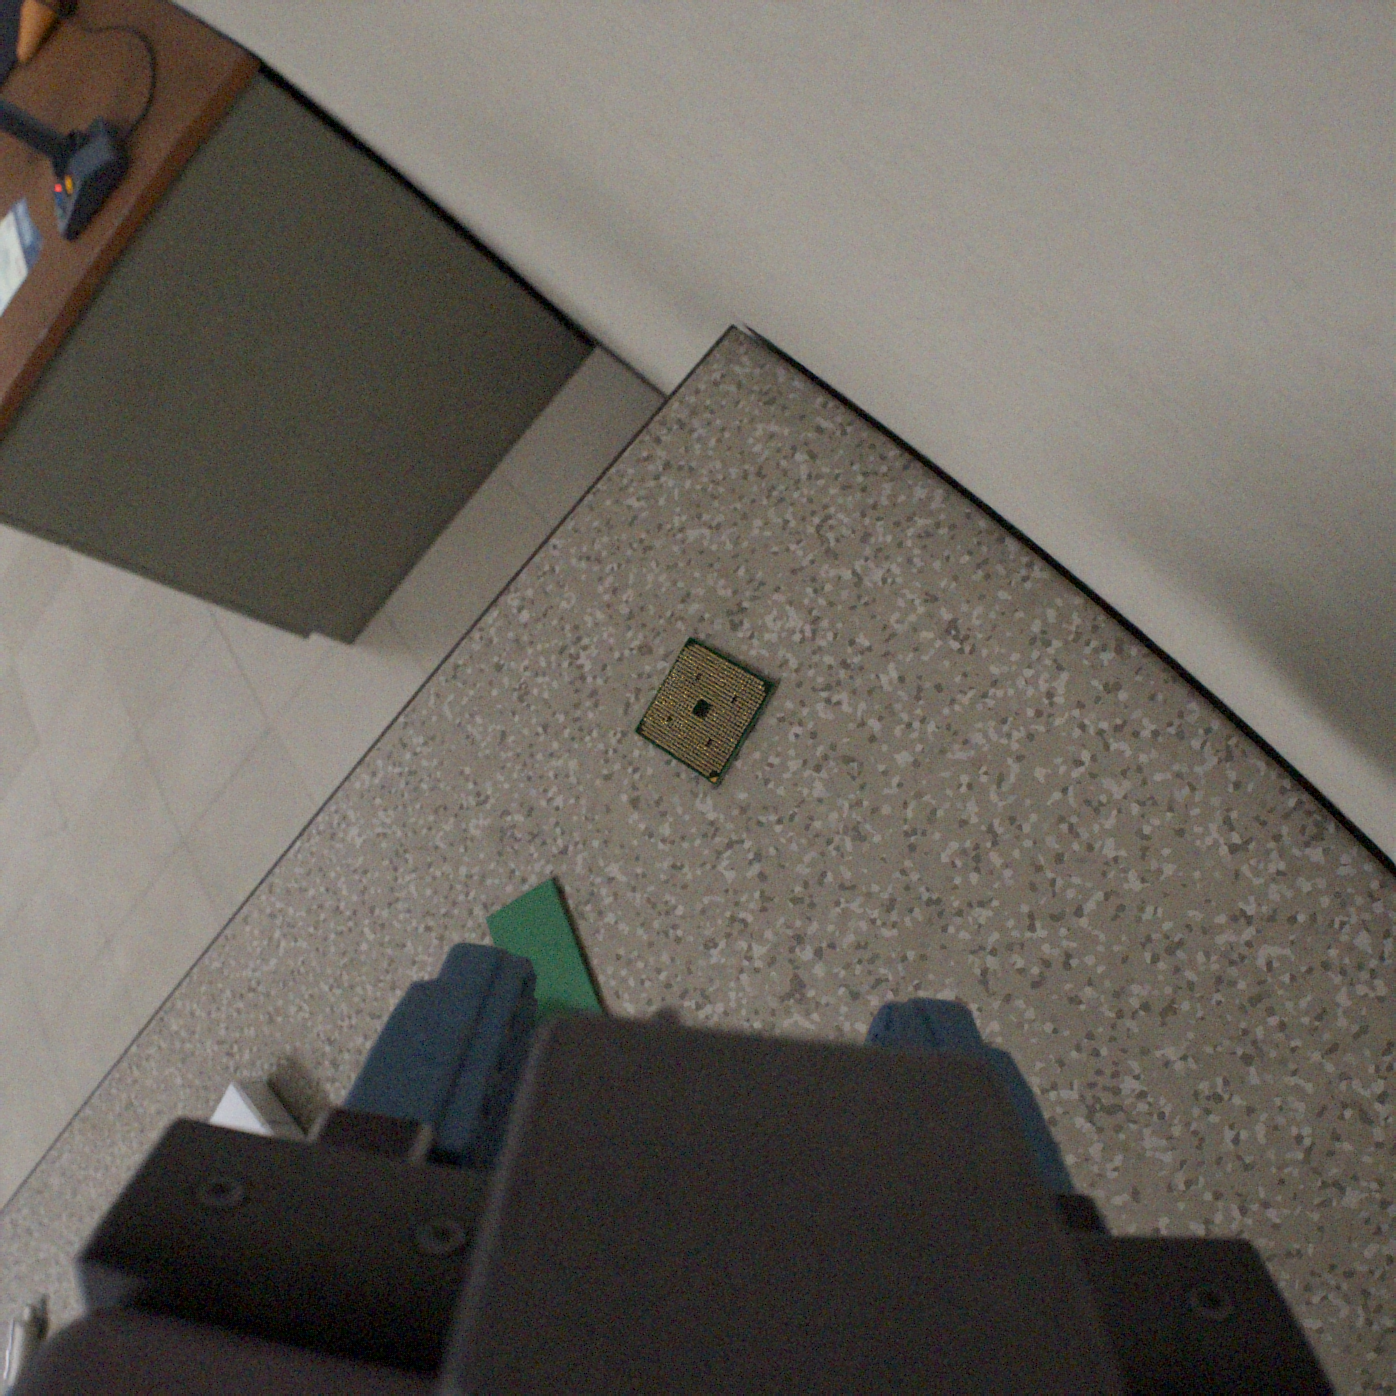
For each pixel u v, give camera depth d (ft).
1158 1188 0.756
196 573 5.084
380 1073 0.352
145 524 4.735
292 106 3.766
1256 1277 0.242
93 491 4.469
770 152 0.549
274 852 6.005
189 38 3.827
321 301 4.448
